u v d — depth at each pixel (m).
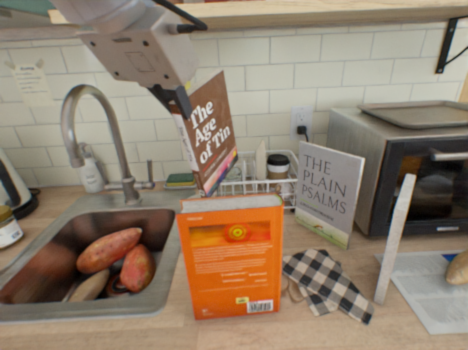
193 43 0.713
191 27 0.245
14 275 0.522
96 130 0.812
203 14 0.486
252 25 0.662
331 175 0.518
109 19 0.238
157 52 0.264
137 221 0.745
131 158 0.857
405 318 0.404
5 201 0.679
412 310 0.416
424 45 0.733
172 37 0.265
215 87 0.449
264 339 0.383
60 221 0.686
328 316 0.412
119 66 0.314
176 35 0.269
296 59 0.739
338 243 0.556
